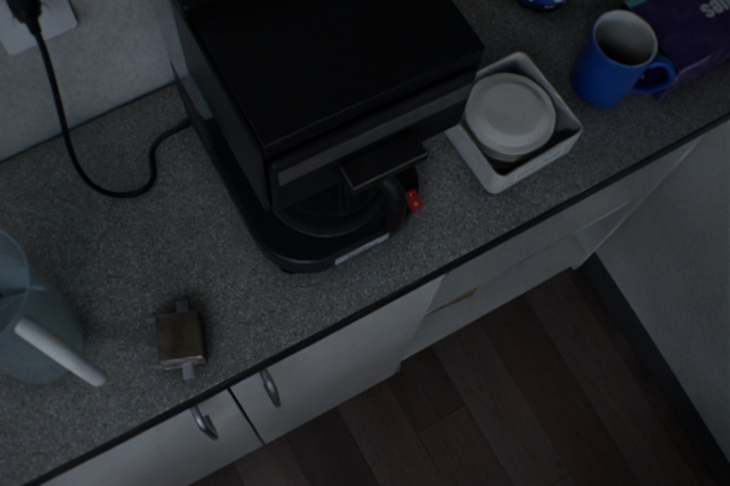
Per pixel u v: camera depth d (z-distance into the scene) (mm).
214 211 840
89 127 863
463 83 589
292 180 581
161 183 846
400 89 559
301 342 799
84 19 725
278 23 563
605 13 854
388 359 1377
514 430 1682
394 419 1671
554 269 1700
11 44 693
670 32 885
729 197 1225
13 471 731
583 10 971
